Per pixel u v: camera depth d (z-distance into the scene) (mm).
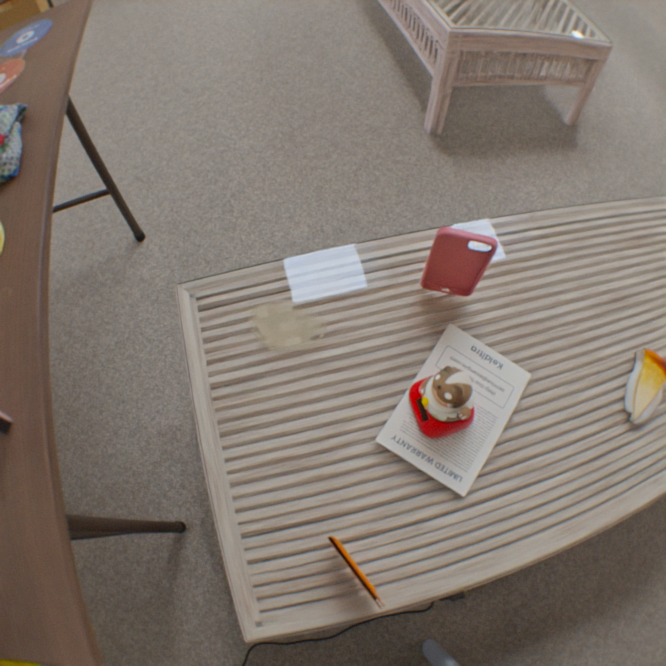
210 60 1559
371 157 1368
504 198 1315
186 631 937
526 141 1398
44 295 456
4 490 377
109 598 959
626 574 936
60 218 1326
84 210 1332
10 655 315
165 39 1635
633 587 920
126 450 1086
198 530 1022
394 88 1479
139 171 1374
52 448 404
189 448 1088
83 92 1542
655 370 663
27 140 531
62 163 1409
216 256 1260
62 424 1108
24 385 414
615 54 1651
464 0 1732
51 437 407
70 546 377
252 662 912
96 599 956
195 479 1063
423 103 1452
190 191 1338
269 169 1358
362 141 1391
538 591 947
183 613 953
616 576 938
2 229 472
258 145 1393
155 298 1221
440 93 1234
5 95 579
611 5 1864
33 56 615
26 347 427
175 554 1002
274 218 1297
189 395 1131
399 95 1466
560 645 886
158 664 902
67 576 352
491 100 1465
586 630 893
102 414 1117
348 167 1355
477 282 692
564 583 948
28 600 340
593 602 920
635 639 860
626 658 842
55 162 527
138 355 1168
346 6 1683
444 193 1320
